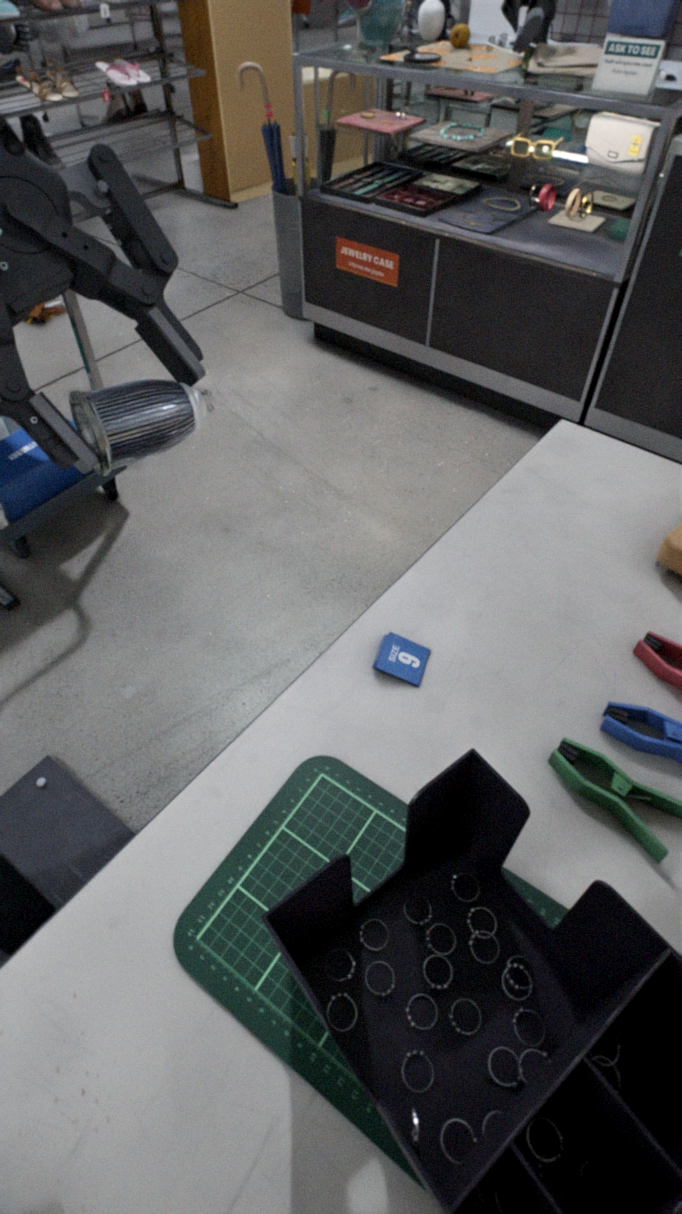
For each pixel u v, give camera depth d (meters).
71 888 1.258
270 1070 0.385
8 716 1.535
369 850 0.469
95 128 3.657
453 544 0.686
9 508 1.747
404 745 0.528
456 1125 0.363
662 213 1.667
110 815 1.355
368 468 2.163
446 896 0.444
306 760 0.517
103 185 0.292
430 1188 0.267
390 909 0.439
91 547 1.922
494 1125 0.352
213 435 2.303
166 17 9.523
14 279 0.274
